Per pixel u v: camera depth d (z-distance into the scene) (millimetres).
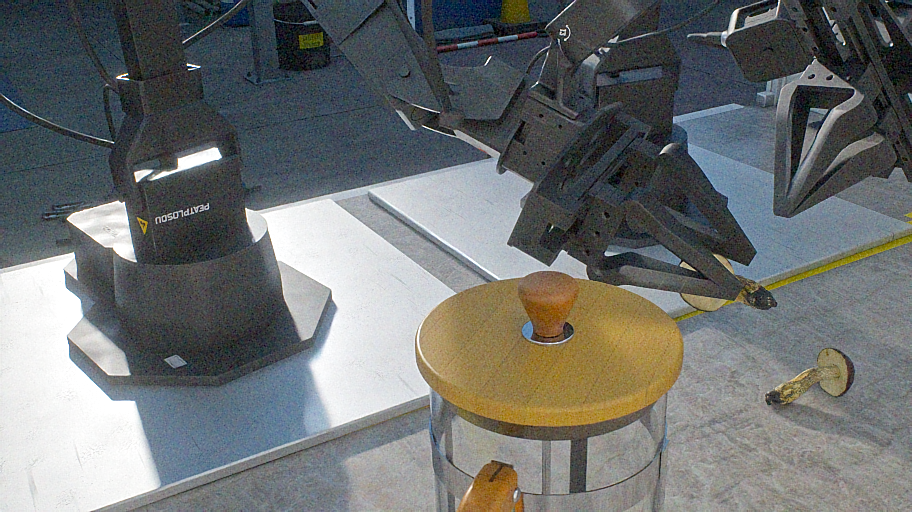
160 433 660
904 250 918
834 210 988
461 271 904
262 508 599
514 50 5297
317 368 732
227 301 742
